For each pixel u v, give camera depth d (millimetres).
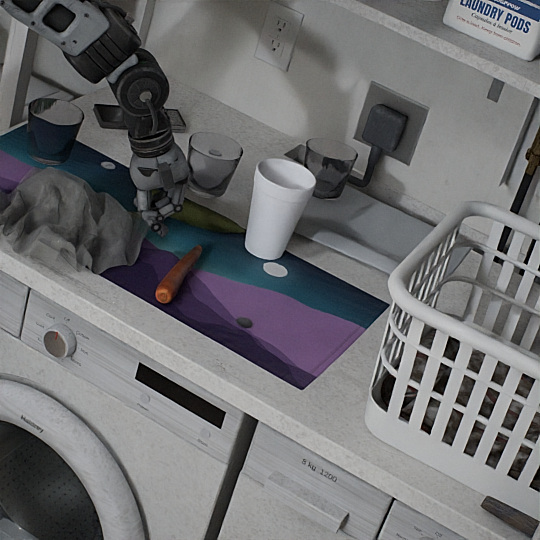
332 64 2297
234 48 2381
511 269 1858
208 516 1916
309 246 2070
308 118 2359
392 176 2320
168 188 1746
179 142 2252
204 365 1733
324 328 1882
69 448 1940
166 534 1972
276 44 2329
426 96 2232
